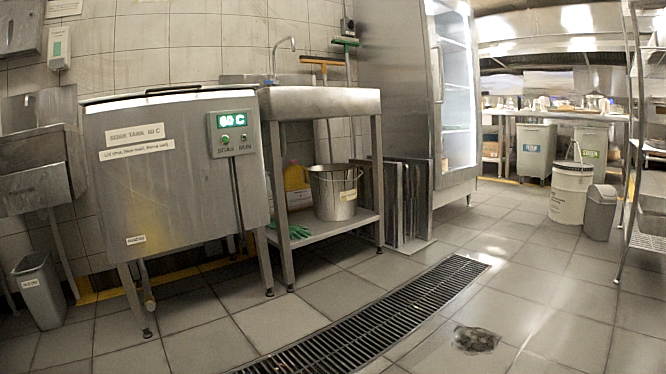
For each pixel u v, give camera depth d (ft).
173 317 3.442
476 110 6.676
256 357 2.810
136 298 2.847
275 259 5.255
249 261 5.199
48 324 2.637
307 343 3.090
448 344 2.806
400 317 3.451
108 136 2.437
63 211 3.471
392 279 4.326
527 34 15.022
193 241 3.189
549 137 8.361
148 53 4.020
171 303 3.775
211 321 3.421
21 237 2.969
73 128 3.064
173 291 4.111
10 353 1.958
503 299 3.419
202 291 4.154
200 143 3.101
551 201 5.916
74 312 3.190
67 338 2.600
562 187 5.483
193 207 3.146
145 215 2.801
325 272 4.697
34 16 2.347
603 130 6.583
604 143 6.654
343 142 6.900
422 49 5.311
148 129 2.705
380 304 3.721
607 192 4.258
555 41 13.925
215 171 3.259
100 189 2.451
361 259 5.076
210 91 3.091
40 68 2.859
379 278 4.391
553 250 4.469
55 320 2.718
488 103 13.630
